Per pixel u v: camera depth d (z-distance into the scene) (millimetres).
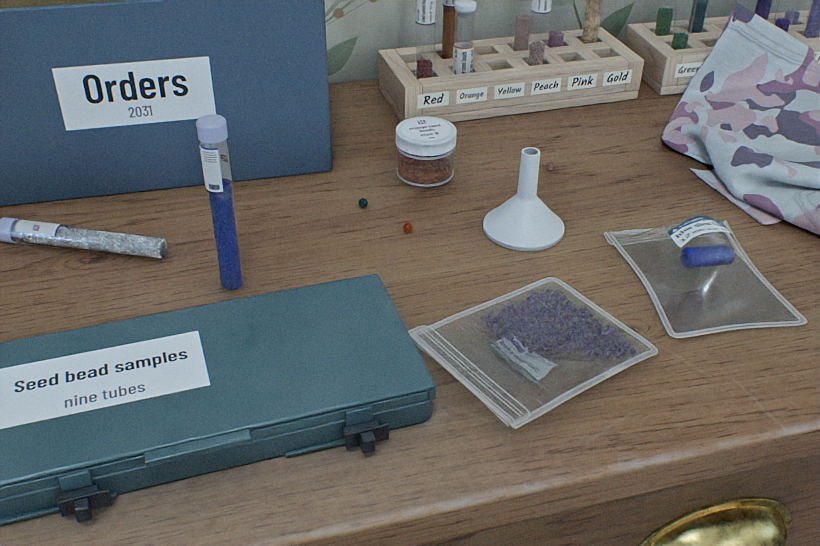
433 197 586
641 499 469
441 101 660
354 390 402
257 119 575
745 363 457
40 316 479
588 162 627
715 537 484
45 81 529
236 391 401
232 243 484
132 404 393
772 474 490
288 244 539
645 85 735
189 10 526
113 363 414
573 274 518
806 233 557
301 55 558
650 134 664
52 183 567
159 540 364
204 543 363
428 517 380
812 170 579
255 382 405
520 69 675
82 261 521
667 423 422
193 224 555
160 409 391
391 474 394
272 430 389
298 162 600
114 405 392
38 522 370
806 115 667
